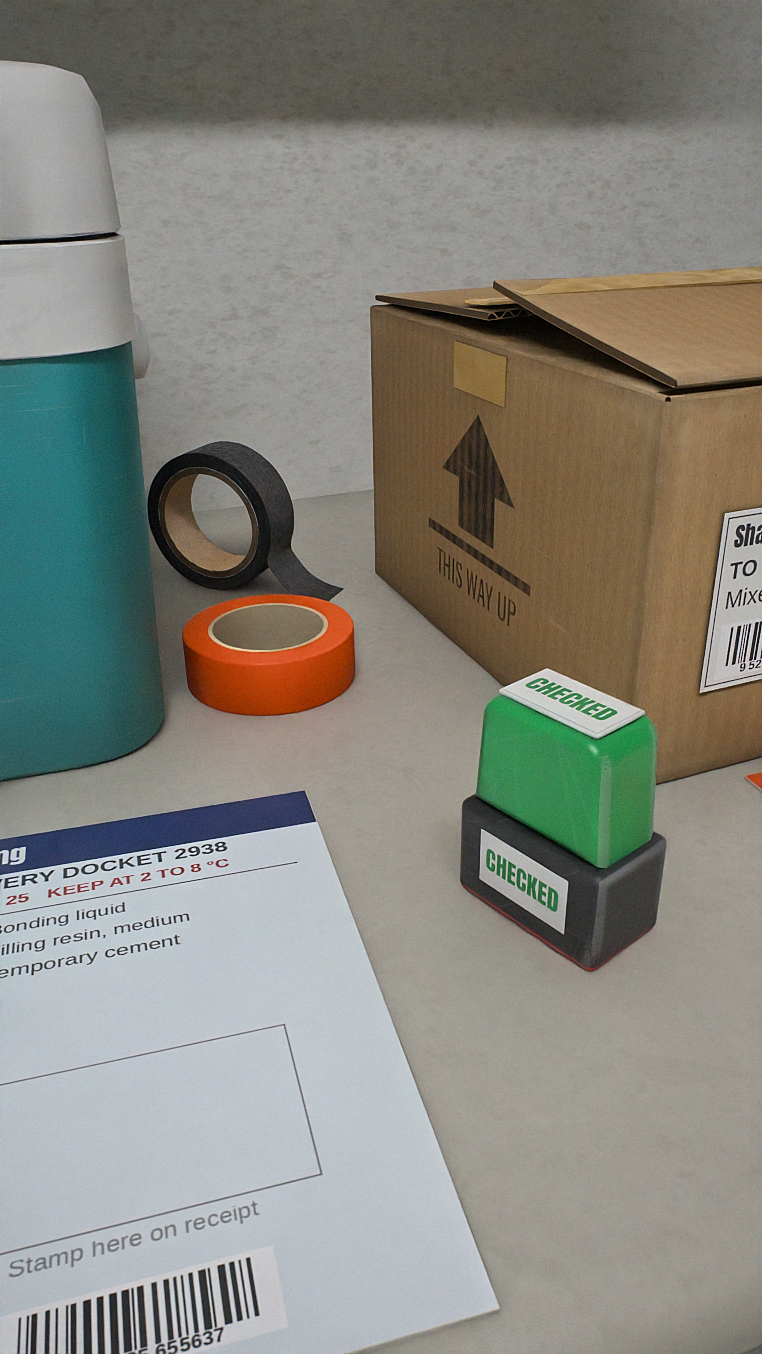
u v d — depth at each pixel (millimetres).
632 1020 293
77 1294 223
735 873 352
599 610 386
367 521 697
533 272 739
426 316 493
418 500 526
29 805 395
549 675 315
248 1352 211
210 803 395
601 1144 256
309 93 636
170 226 639
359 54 637
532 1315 219
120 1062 280
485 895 336
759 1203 241
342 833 376
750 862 357
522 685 310
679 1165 251
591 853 295
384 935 326
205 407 694
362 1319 217
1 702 392
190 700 470
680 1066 278
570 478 388
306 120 642
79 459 362
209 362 682
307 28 621
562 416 385
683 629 370
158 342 665
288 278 678
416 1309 219
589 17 678
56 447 356
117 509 381
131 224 630
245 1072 276
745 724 404
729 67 728
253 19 608
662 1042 285
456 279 720
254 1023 292
